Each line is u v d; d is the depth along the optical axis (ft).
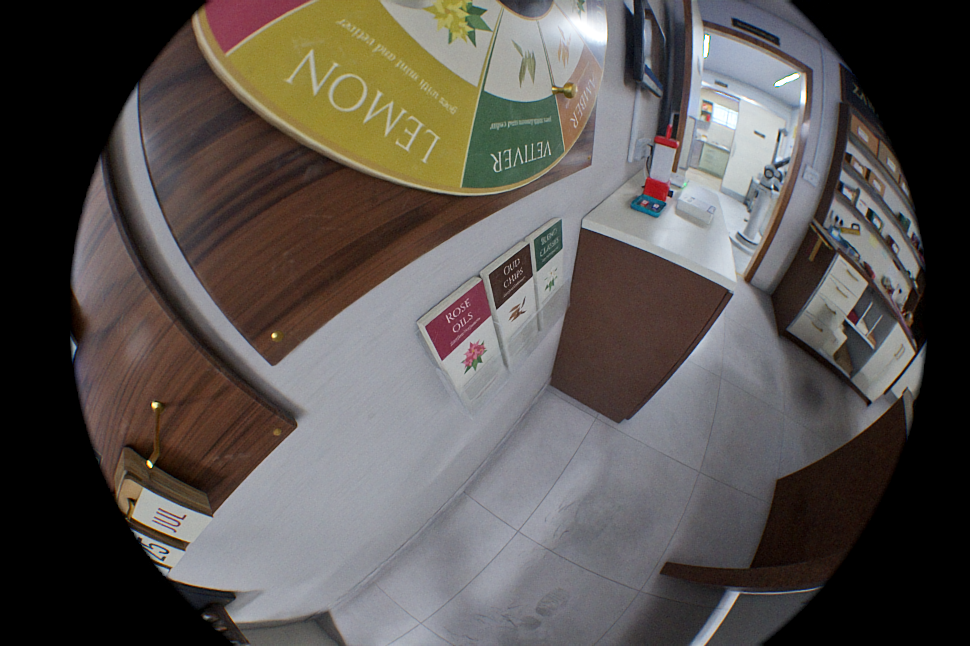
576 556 2.096
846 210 1.763
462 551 2.232
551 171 1.139
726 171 10.741
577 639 1.138
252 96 0.167
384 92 0.347
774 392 3.083
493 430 2.553
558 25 0.524
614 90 1.404
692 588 1.274
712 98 11.680
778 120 5.753
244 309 0.376
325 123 0.301
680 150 2.983
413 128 0.445
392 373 0.949
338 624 1.050
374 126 0.378
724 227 1.927
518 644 1.174
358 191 0.502
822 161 1.839
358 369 0.795
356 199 0.508
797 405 2.692
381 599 1.583
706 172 15.720
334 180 0.441
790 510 1.162
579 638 1.146
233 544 0.349
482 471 3.019
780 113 5.364
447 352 1.042
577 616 1.435
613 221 1.869
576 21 0.561
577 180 1.548
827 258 2.290
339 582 1.226
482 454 2.696
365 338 0.772
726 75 6.461
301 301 0.497
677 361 2.082
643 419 3.334
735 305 4.840
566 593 1.725
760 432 2.659
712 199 2.538
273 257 0.400
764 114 6.296
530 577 1.948
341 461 0.868
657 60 1.417
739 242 6.854
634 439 3.139
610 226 1.806
